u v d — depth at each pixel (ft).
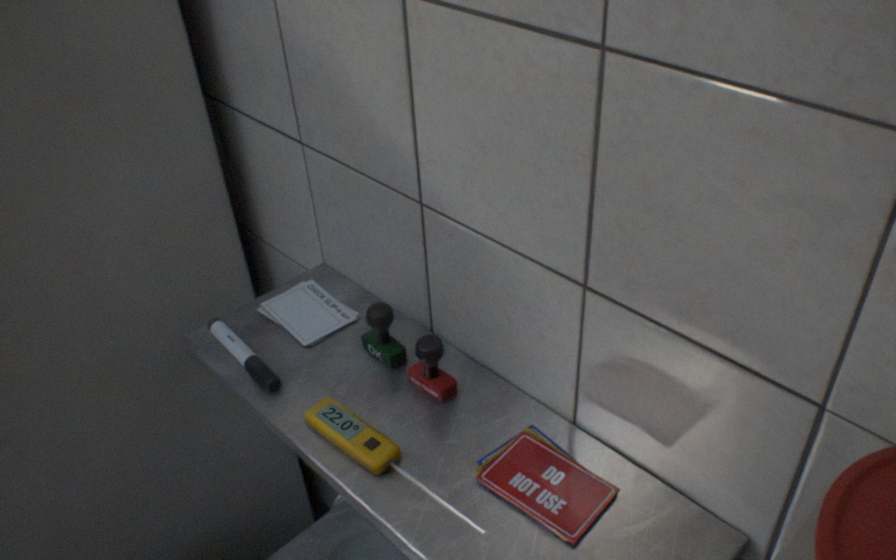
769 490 1.904
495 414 2.418
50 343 2.963
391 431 2.381
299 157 2.871
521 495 2.144
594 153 1.811
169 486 3.716
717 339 1.796
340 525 3.934
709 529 2.053
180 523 3.875
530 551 2.024
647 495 2.149
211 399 3.673
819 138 1.394
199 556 4.080
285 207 3.161
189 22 3.008
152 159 2.943
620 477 2.203
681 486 2.146
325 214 2.932
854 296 1.491
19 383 2.941
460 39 1.951
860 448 1.648
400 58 2.162
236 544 4.255
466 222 2.298
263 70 2.760
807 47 1.334
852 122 1.340
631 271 1.896
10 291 2.768
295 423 2.425
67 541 3.419
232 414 3.814
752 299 1.670
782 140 1.448
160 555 3.870
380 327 2.531
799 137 1.421
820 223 1.471
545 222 2.042
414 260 2.618
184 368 3.478
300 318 2.822
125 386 3.292
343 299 2.925
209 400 3.667
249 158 3.191
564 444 2.309
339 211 2.841
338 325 2.780
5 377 2.891
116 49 2.675
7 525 3.167
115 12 2.621
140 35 2.713
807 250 1.518
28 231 2.723
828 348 1.588
